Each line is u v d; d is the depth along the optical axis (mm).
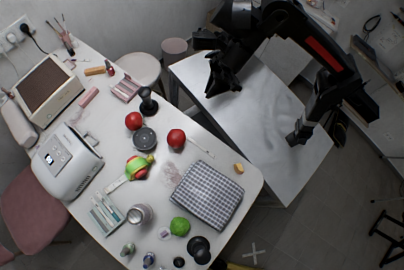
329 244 1191
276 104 744
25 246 543
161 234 448
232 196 451
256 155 643
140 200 478
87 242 990
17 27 415
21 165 811
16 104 470
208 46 295
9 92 501
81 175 419
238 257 1100
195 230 469
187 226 427
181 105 1471
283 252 1141
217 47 304
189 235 461
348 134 1660
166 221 468
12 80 529
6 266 758
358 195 1400
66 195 398
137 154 525
